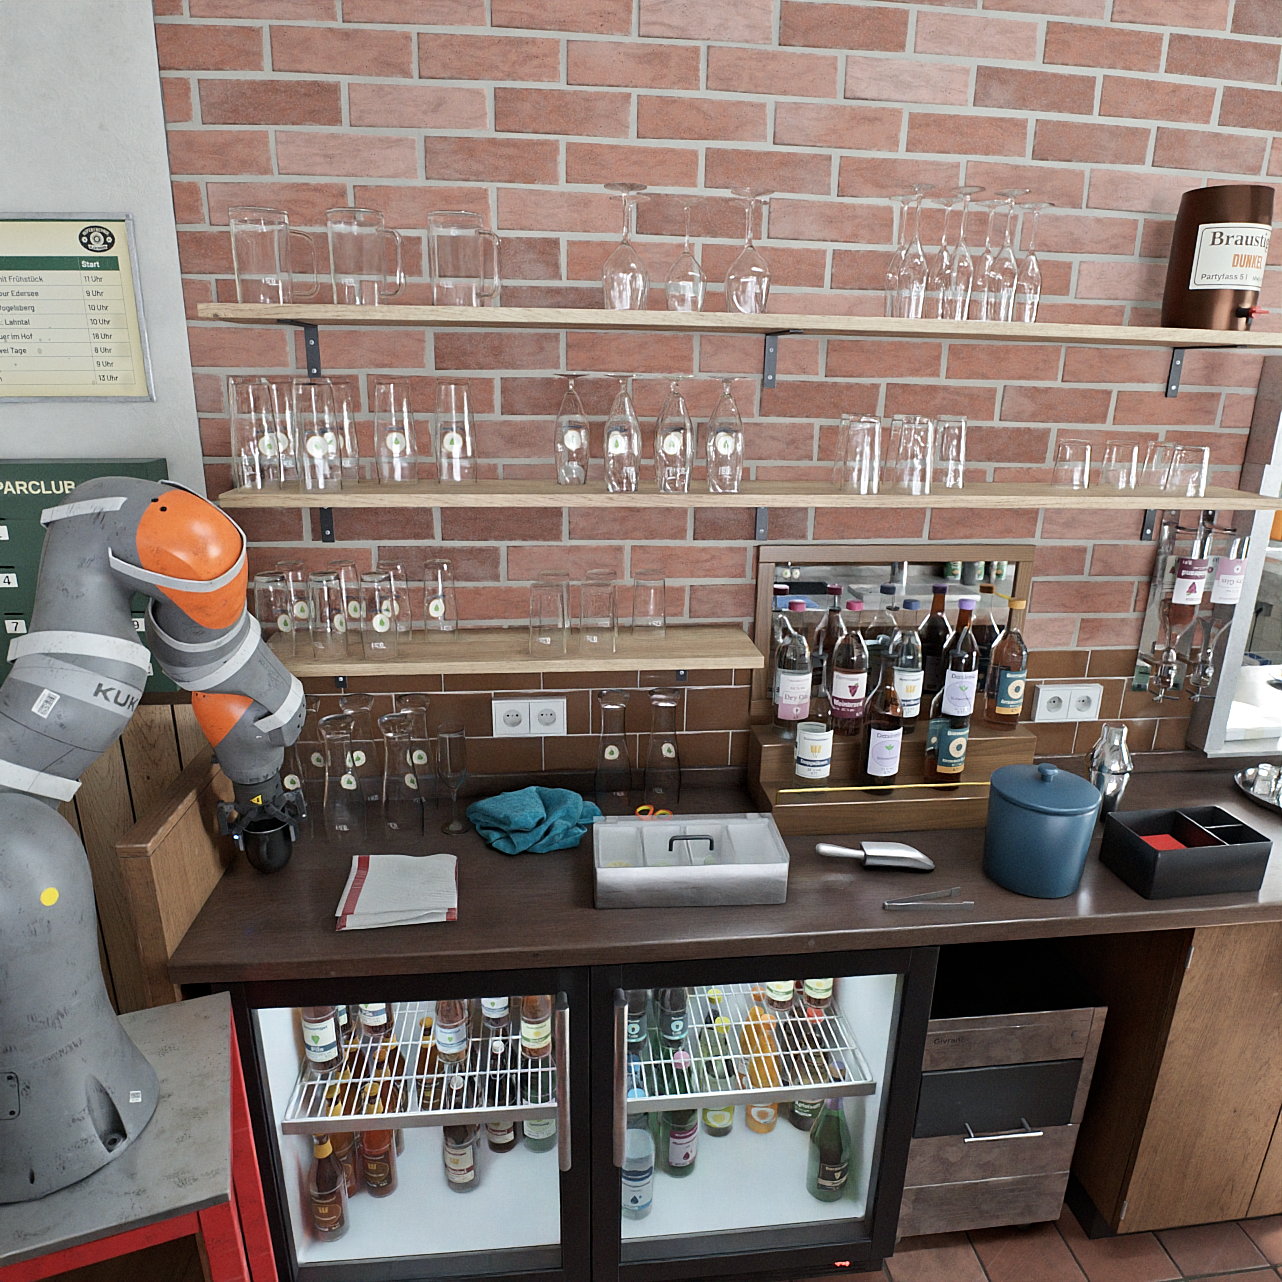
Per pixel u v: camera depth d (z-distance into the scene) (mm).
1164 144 1653
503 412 1674
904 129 1602
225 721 1337
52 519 1040
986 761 1867
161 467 1610
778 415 1730
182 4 1425
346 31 1461
